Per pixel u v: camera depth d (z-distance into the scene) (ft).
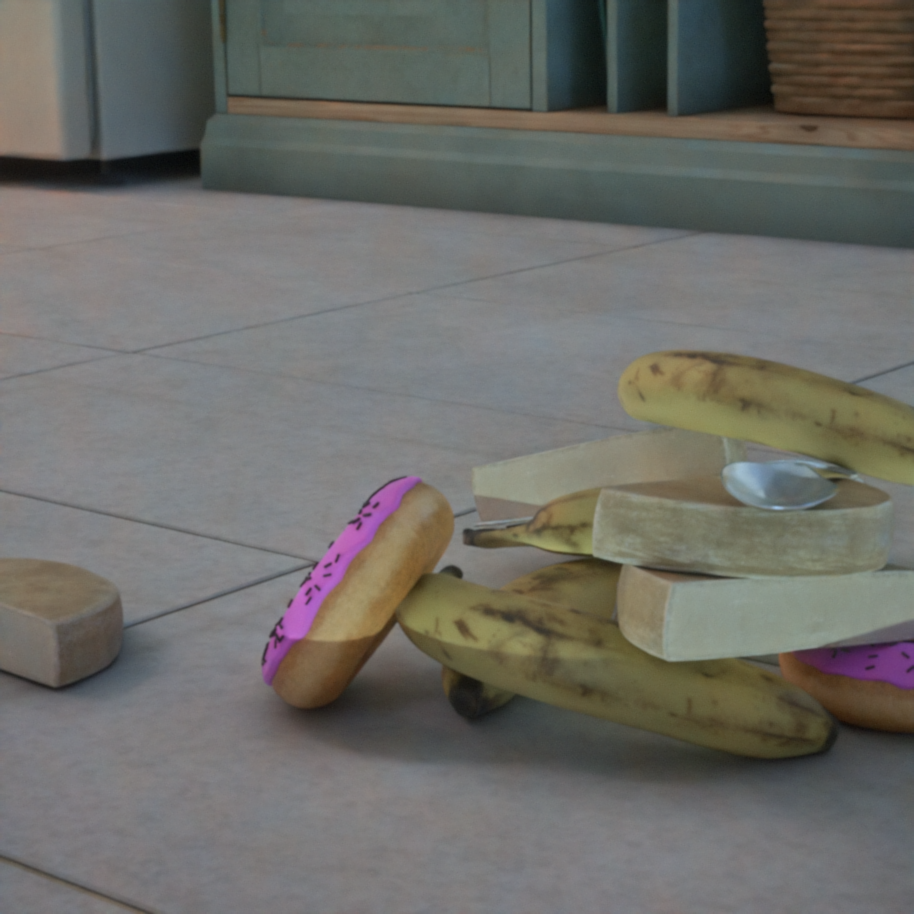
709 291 6.194
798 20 7.378
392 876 2.401
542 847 2.469
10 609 3.043
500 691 2.847
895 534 3.707
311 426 4.591
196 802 2.615
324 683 2.789
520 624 2.696
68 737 2.834
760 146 7.249
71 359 5.367
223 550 3.679
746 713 2.655
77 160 10.115
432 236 7.404
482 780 2.667
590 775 2.676
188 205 8.367
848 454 2.928
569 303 6.035
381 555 2.747
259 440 4.473
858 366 5.113
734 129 7.318
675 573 2.597
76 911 2.330
